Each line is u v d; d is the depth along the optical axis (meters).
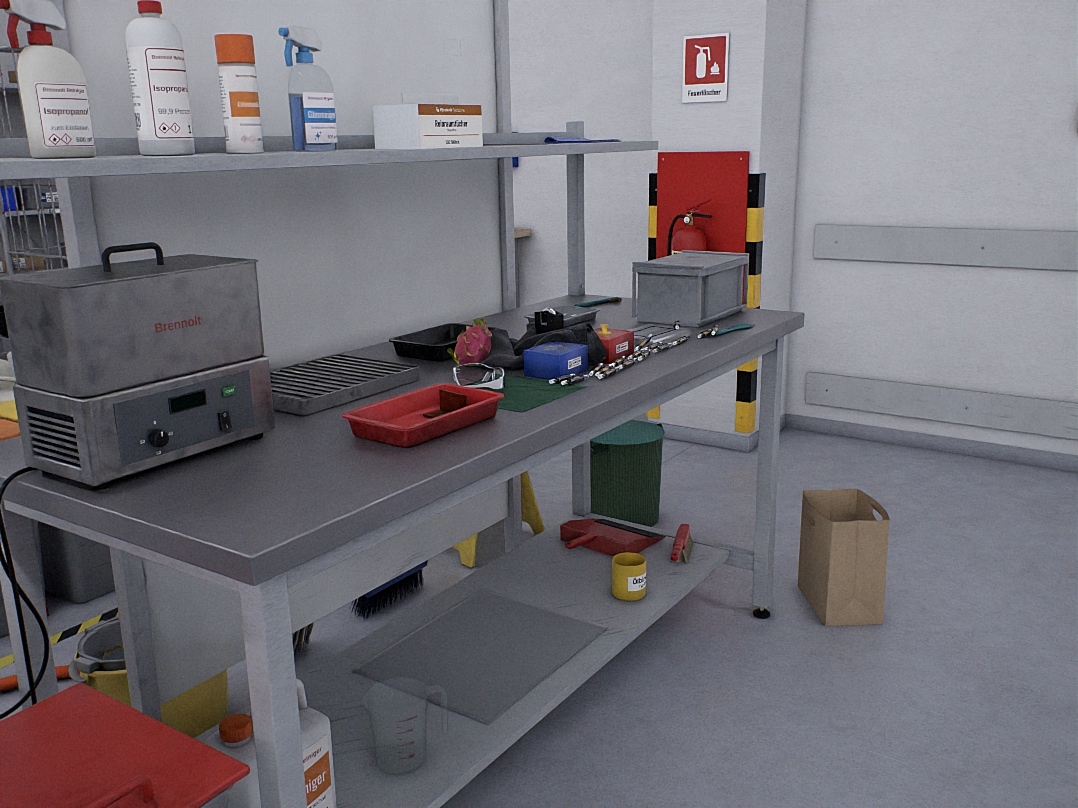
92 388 1.376
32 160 1.359
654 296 2.568
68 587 3.068
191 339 1.497
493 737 2.022
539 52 5.032
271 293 2.149
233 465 1.518
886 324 4.351
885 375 4.404
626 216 4.961
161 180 1.894
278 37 2.077
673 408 4.541
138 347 1.425
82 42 1.735
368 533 1.416
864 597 2.823
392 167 2.407
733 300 2.678
